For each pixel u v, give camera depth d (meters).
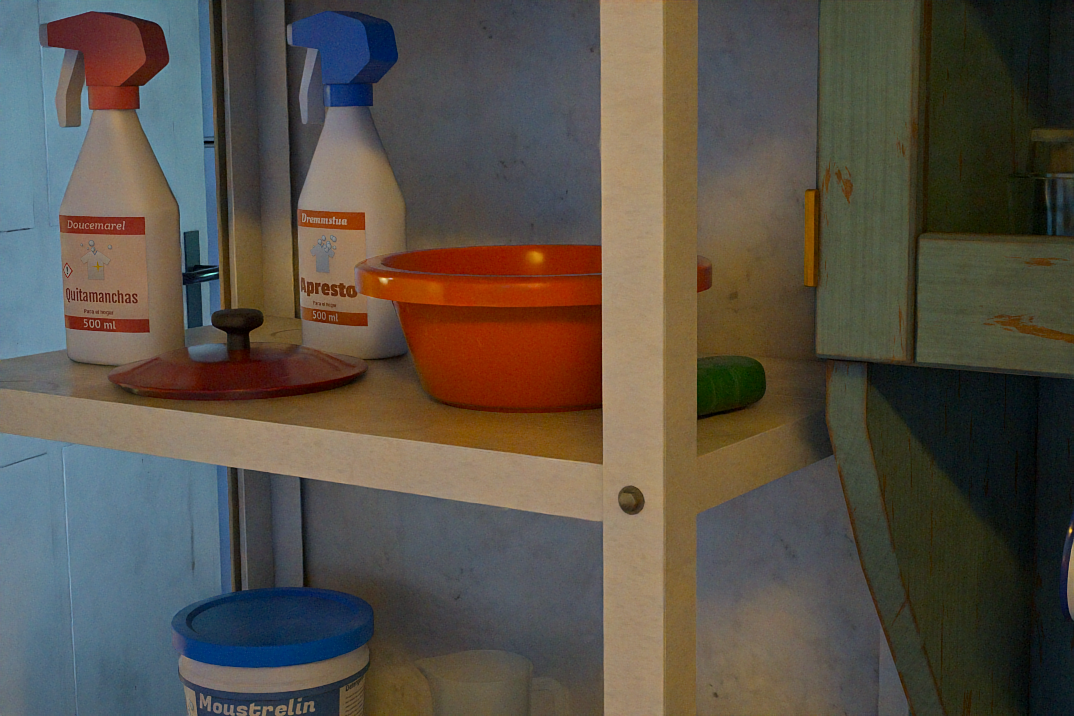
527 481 0.900
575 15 1.283
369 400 1.063
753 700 1.275
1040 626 1.129
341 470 0.970
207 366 1.090
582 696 1.360
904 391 0.914
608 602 0.877
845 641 1.227
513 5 1.312
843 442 0.890
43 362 1.229
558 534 1.352
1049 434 1.109
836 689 1.236
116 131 1.190
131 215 1.182
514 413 1.014
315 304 1.239
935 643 0.983
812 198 0.844
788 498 1.237
